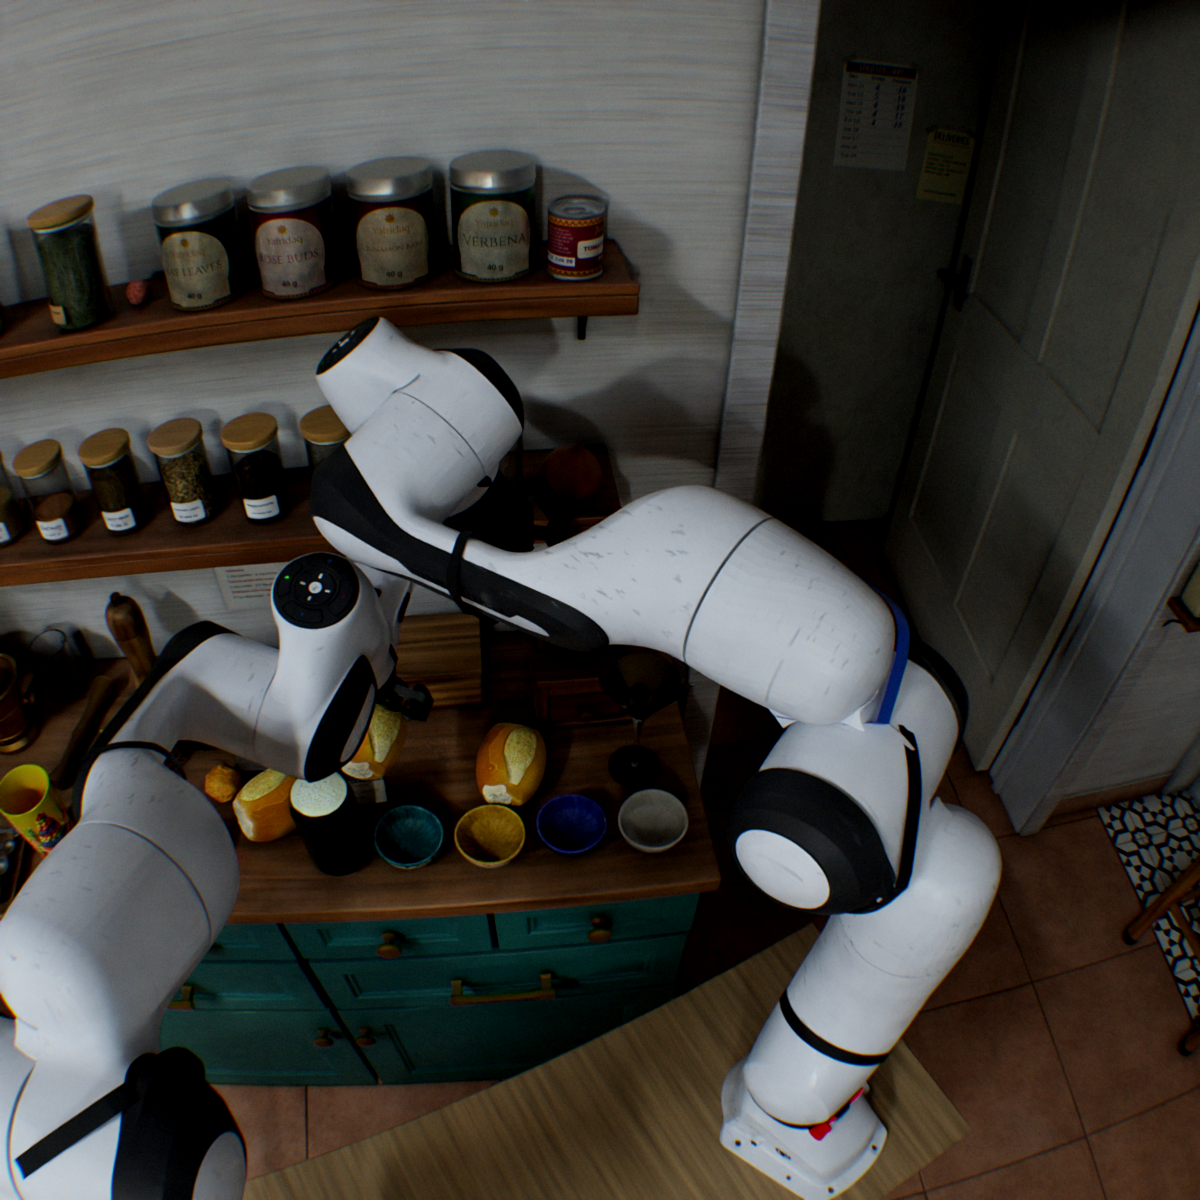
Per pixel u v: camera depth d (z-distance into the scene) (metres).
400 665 1.160
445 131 0.829
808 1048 0.672
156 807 0.470
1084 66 1.440
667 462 1.163
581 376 1.058
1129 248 1.436
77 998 0.359
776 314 1.014
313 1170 0.895
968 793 2.175
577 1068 1.021
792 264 2.252
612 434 1.122
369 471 0.610
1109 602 1.680
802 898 0.516
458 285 0.832
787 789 0.515
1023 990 1.760
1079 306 1.644
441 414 0.625
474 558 0.582
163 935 0.414
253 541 0.957
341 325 0.798
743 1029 1.062
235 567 1.176
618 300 0.821
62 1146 0.323
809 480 2.773
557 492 1.013
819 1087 0.663
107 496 0.939
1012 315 1.931
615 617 0.557
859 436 2.676
